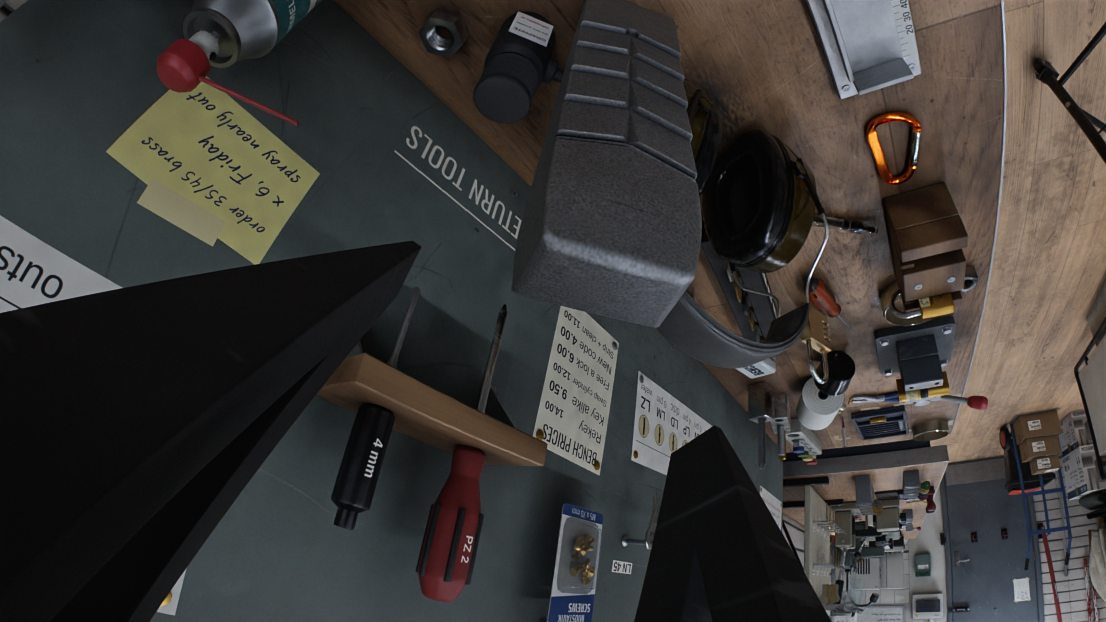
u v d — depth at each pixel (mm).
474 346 349
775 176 295
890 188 357
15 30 133
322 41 286
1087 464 2209
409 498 276
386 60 331
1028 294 1563
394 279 58
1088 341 1721
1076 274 1375
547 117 374
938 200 330
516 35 274
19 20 134
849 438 929
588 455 429
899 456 975
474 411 256
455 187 366
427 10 302
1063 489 2286
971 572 3174
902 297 405
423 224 333
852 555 1867
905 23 231
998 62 232
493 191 402
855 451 1065
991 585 2986
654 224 155
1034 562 2814
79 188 161
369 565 242
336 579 224
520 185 435
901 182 341
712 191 360
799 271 482
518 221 421
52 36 149
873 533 1358
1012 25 771
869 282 472
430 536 241
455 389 326
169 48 153
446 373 322
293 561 209
